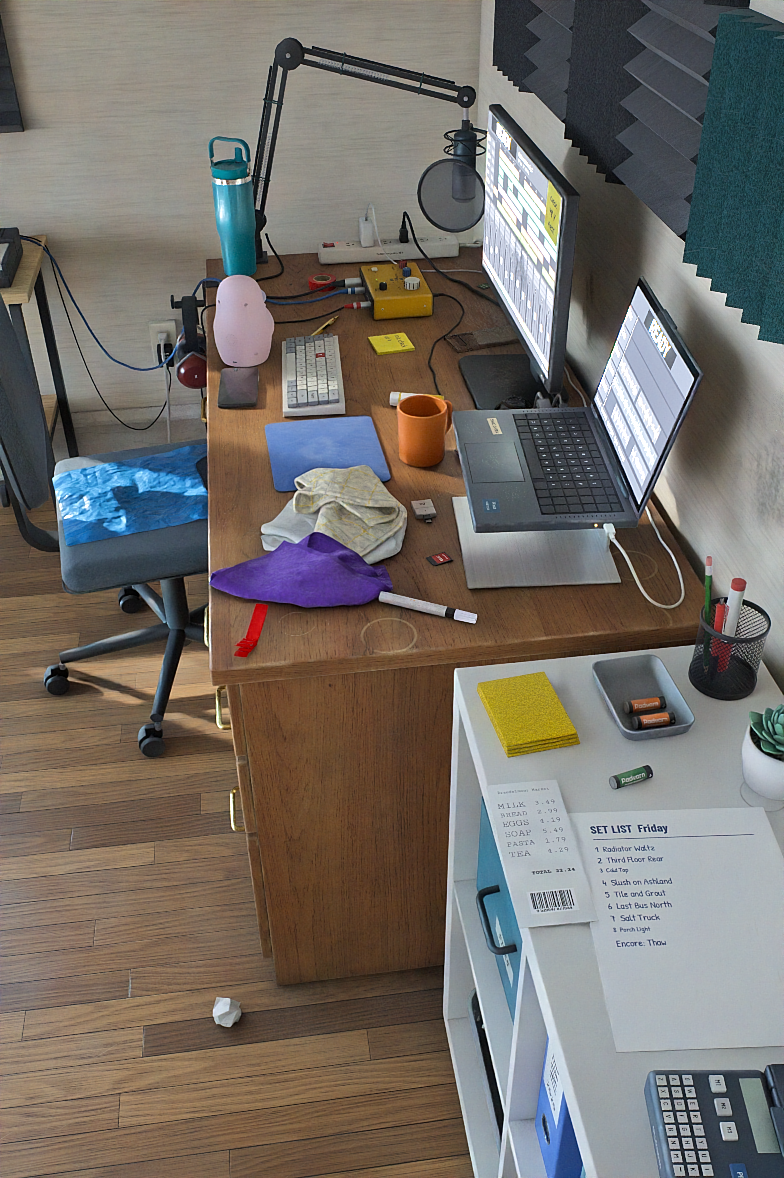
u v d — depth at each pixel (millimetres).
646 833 1176
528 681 1350
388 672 1505
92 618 2726
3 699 2493
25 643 2651
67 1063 1792
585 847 1162
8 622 2716
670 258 1635
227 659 1451
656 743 1285
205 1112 1725
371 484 1742
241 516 1725
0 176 2769
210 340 2251
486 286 2458
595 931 1079
